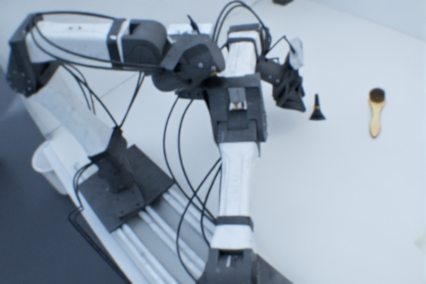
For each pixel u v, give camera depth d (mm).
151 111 1122
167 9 1252
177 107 1108
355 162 828
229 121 651
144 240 802
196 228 764
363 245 679
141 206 814
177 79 611
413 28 1111
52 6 978
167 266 745
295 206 784
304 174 839
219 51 619
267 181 848
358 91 994
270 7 1451
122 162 841
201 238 778
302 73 1100
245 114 650
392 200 732
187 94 726
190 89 722
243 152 617
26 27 598
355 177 799
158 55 575
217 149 953
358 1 1240
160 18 1251
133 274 748
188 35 601
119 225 801
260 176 863
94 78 1192
